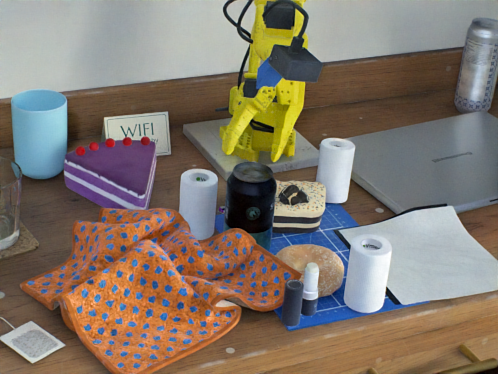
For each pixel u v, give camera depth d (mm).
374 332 1083
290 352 1041
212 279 1119
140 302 1045
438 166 1379
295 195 1221
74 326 1011
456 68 1646
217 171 1354
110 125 1353
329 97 1561
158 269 1046
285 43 1123
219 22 1435
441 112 1580
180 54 1432
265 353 1026
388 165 1370
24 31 1316
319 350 1059
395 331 1097
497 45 1515
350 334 1068
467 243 1234
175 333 1032
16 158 1284
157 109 1438
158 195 1286
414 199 1292
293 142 1376
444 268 1181
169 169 1349
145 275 1051
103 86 1404
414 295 1122
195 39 1431
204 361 1002
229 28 1446
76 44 1356
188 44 1430
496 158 1414
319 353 1061
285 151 1373
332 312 1086
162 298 1042
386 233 1237
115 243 1077
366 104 1586
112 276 1032
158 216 1131
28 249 1148
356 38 1552
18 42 1319
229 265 1103
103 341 1011
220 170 1341
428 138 1455
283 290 1093
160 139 1380
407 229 1242
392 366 1148
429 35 1612
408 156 1399
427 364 1174
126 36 1382
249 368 1026
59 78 1369
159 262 1050
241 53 1475
